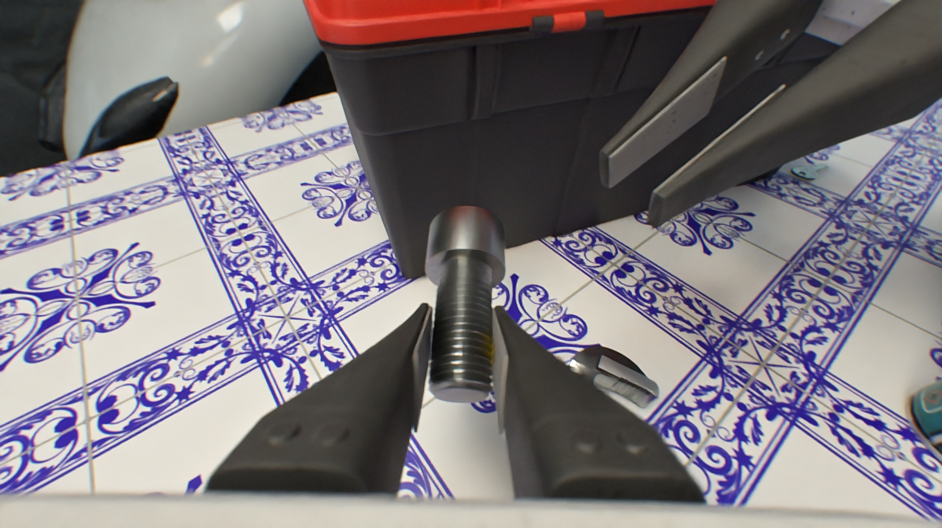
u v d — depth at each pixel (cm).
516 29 15.5
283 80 65.5
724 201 33.9
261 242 29.9
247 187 35.3
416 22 13.8
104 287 26.5
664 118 10.7
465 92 16.8
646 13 17.2
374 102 15.6
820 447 19.2
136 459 18.7
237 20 58.2
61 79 65.1
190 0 57.5
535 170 23.7
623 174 12.0
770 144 9.3
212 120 61.9
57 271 27.6
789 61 24.5
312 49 67.5
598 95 20.3
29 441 19.3
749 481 18.1
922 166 38.1
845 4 10.4
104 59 60.1
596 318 24.8
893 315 25.0
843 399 21.0
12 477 18.2
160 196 34.2
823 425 20.0
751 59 11.1
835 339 23.7
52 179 36.0
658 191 9.8
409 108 16.4
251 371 22.0
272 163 38.3
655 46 19.0
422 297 26.0
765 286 26.8
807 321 24.7
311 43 66.7
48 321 24.5
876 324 24.5
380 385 6.7
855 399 21.0
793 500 17.5
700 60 10.3
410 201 21.2
